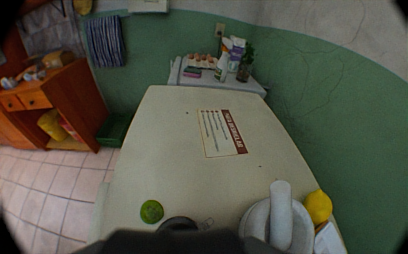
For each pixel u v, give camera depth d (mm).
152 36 769
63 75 521
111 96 1077
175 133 309
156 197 193
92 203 677
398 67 103
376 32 131
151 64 943
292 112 538
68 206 575
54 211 490
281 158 310
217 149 296
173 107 382
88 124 865
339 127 310
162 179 220
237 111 430
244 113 429
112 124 1238
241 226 150
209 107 416
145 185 204
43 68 514
